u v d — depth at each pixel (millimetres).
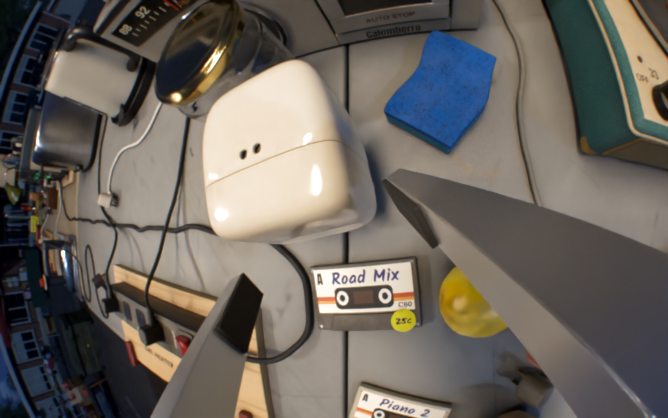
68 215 560
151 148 340
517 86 186
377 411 212
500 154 193
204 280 292
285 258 254
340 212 114
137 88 340
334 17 188
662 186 125
